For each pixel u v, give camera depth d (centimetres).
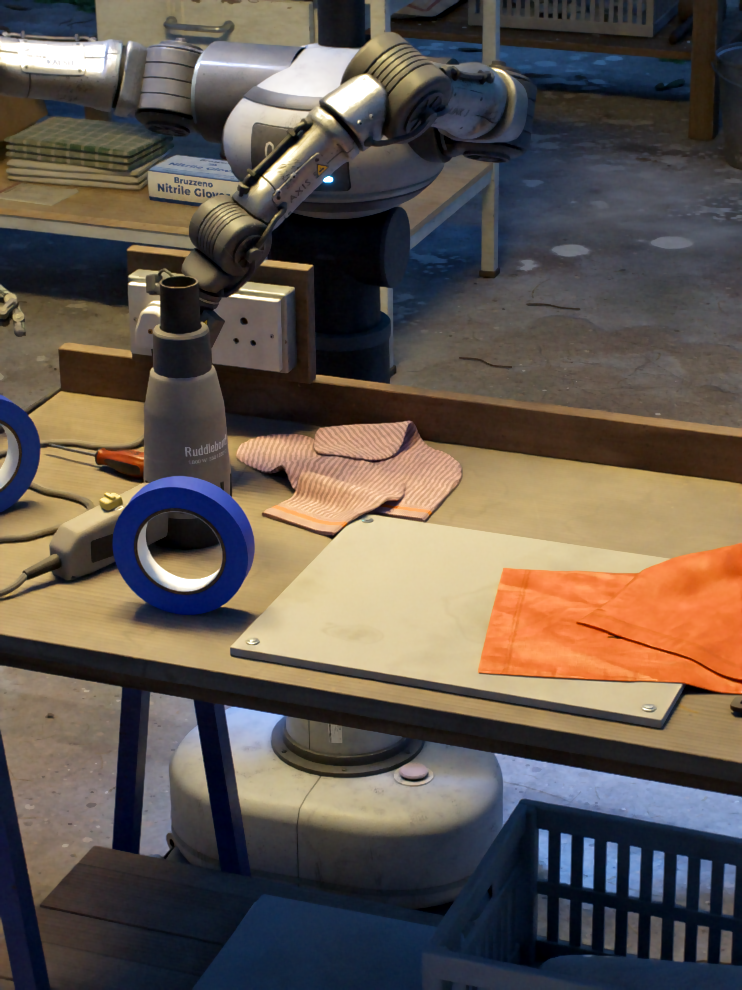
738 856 253.4
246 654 216.4
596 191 609.9
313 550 236.6
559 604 223.0
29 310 535.6
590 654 214.1
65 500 247.9
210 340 246.1
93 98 278.5
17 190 524.0
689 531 239.5
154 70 278.6
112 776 355.0
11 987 266.1
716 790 204.6
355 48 275.7
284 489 249.8
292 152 243.8
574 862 261.6
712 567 226.8
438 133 269.7
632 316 527.6
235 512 220.5
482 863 249.9
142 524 221.6
